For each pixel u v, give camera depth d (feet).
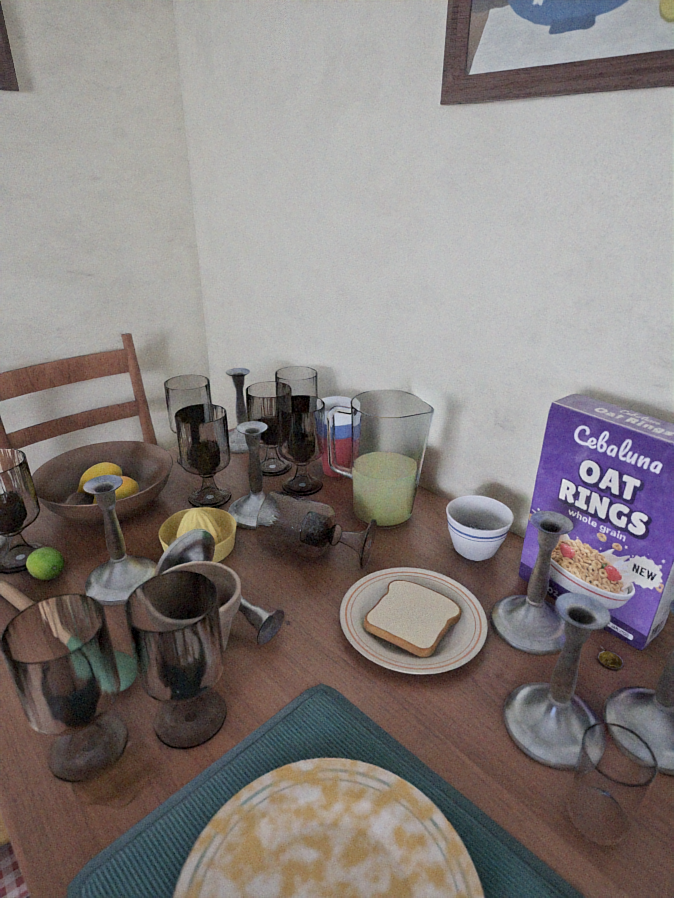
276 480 3.682
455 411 3.375
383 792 1.789
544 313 2.769
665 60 2.061
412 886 1.585
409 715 2.109
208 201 4.692
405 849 1.661
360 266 3.607
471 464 3.405
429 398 3.500
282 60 3.583
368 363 3.820
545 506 2.575
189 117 4.538
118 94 4.218
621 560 2.340
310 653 2.375
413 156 3.065
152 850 1.679
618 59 2.173
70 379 4.480
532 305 2.803
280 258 4.198
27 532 3.143
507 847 1.695
